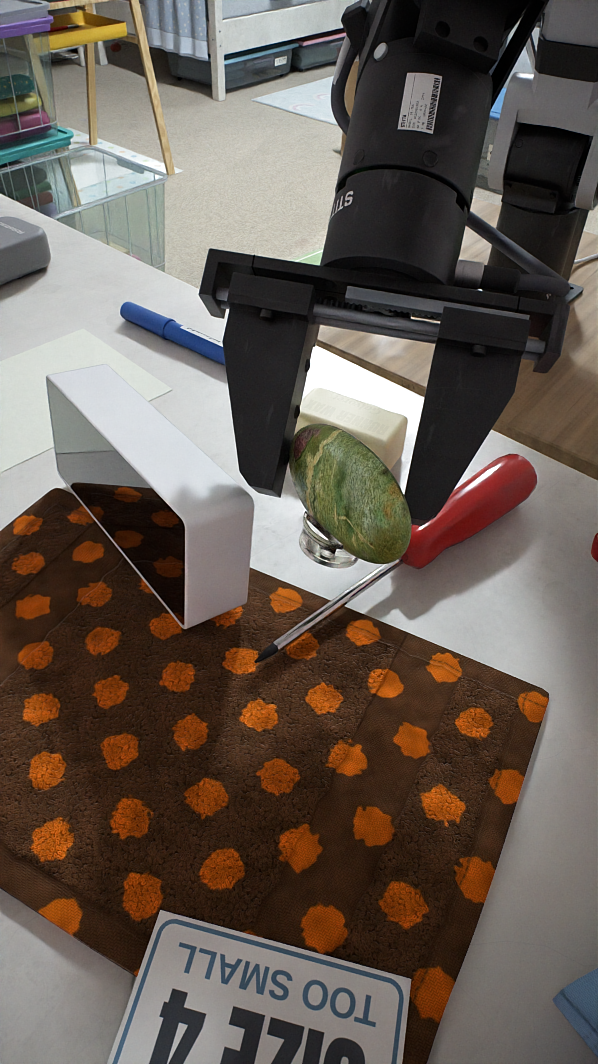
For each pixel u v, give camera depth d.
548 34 0.526
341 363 0.521
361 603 0.364
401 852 0.273
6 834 0.274
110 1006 0.239
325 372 0.512
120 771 0.292
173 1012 0.234
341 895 0.262
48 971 0.246
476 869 0.270
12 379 0.494
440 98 0.279
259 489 0.299
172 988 0.238
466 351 0.286
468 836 0.278
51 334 0.538
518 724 0.313
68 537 0.384
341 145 3.203
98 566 0.370
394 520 0.269
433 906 0.260
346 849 0.273
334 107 0.344
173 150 3.229
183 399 0.484
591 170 0.569
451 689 0.325
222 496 0.307
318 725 0.310
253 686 0.323
